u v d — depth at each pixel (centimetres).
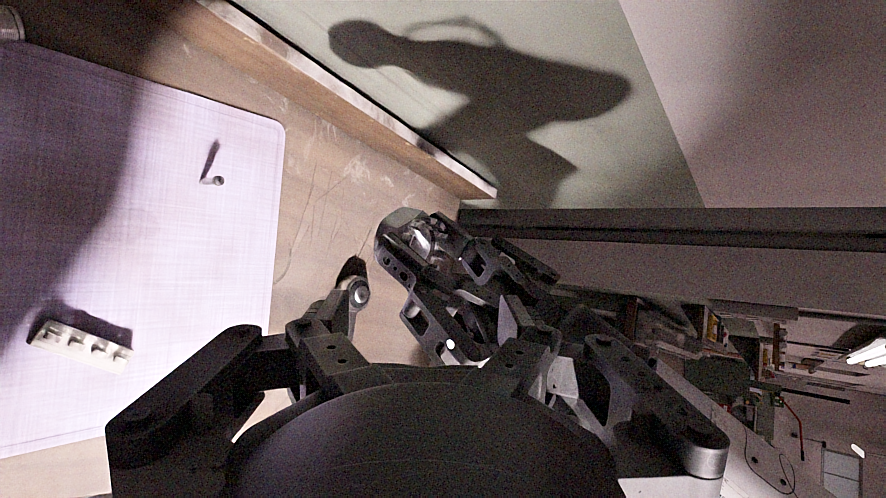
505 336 18.3
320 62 53.1
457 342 24.8
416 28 43.5
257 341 14.2
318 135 61.6
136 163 44.2
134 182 44.1
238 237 52.7
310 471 5.4
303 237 60.2
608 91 48.0
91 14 41.3
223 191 51.1
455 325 25.8
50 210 39.2
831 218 150.6
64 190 39.9
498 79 49.6
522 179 79.5
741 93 44.1
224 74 51.1
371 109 58.3
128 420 9.5
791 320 153.8
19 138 37.5
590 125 55.9
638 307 200.0
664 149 58.6
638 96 47.9
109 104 42.3
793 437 1216.4
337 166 64.3
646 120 52.3
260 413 56.1
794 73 39.9
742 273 163.9
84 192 41.0
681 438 10.0
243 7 45.4
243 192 53.0
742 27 35.8
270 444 6.6
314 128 61.0
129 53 43.8
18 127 37.4
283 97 57.2
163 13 43.6
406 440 5.6
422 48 46.6
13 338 37.6
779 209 159.9
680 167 62.9
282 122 57.2
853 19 33.1
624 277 187.8
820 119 45.9
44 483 39.8
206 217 49.7
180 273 47.8
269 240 55.9
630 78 45.1
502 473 5.2
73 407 40.9
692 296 171.4
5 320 37.2
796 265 155.3
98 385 42.4
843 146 50.0
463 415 6.2
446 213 85.3
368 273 69.8
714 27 36.4
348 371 10.8
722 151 56.2
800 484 22.9
